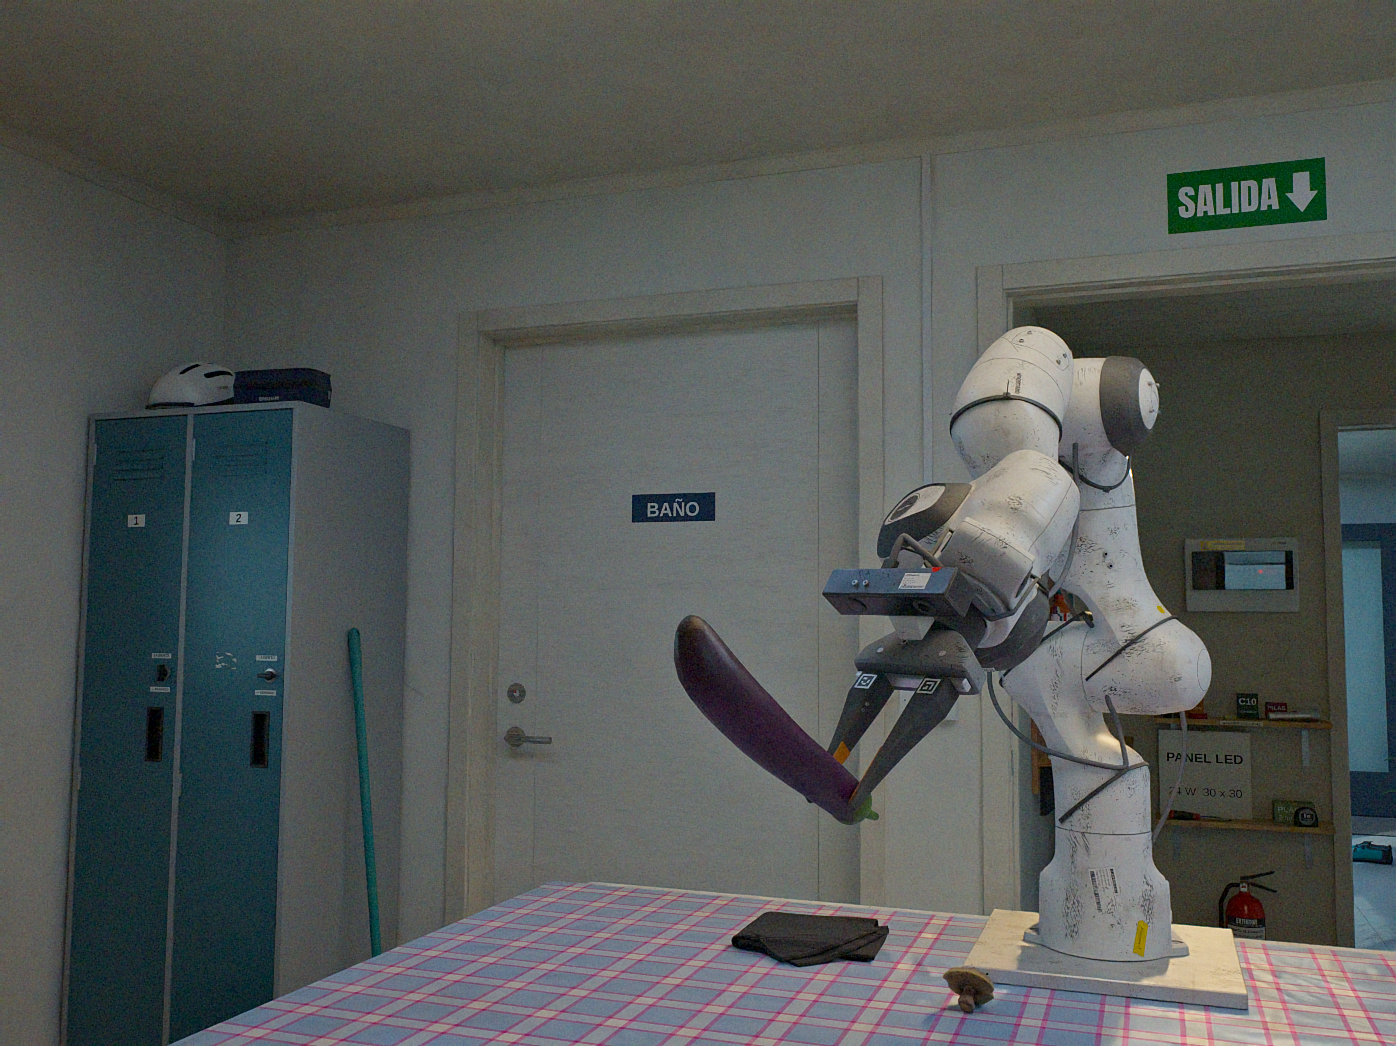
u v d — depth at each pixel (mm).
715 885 2952
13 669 2779
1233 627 4584
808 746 879
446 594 3135
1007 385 1227
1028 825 3661
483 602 3144
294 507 2750
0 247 2769
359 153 2905
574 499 3156
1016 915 1643
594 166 2976
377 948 2829
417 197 3205
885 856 2713
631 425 3119
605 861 3051
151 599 2867
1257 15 2213
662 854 3003
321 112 2671
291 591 2735
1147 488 4723
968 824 2659
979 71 2447
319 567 2825
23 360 2821
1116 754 1469
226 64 2442
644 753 3039
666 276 2998
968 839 2657
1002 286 2714
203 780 2778
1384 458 8054
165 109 2661
